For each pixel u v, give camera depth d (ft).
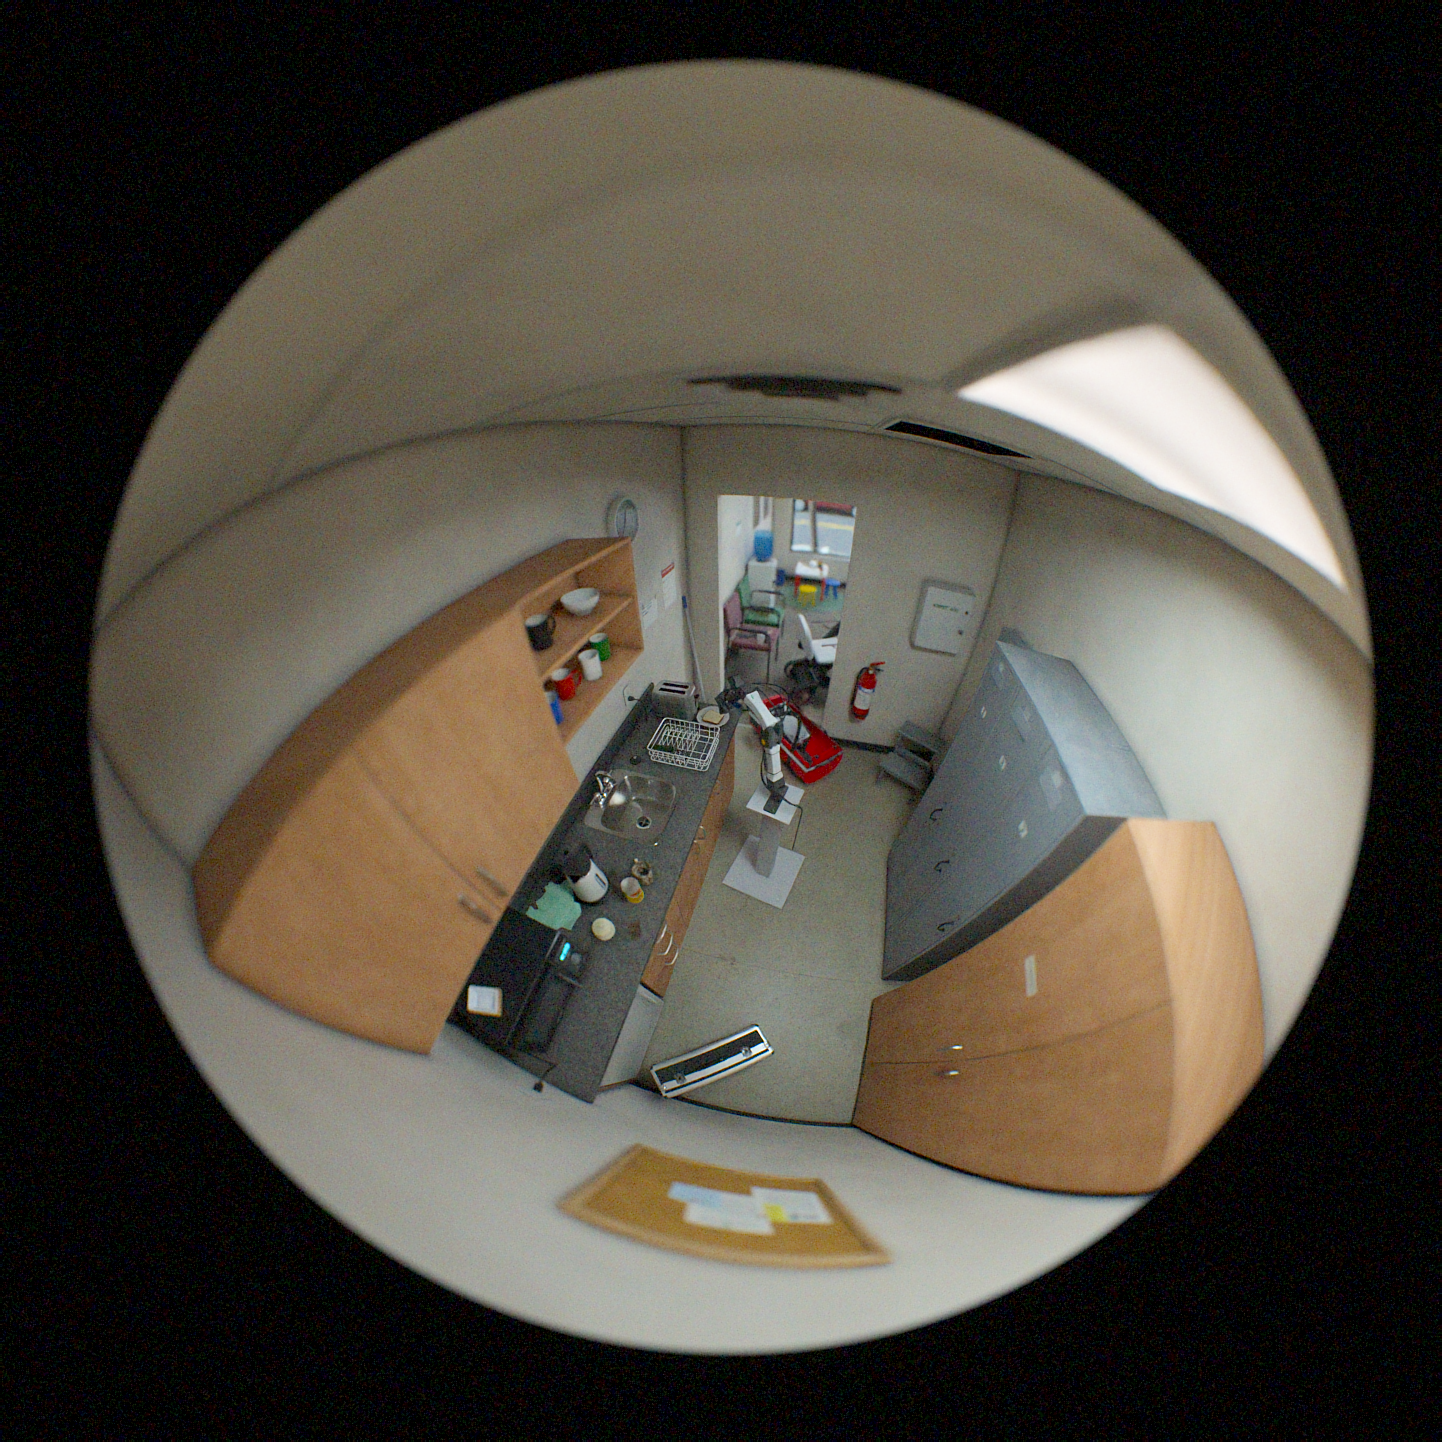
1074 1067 0.887
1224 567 1.050
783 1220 0.653
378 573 1.965
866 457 6.225
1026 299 0.322
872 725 10.341
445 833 2.075
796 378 1.996
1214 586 1.244
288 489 0.908
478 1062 1.966
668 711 7.359
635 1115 2.478
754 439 6.565
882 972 5.923
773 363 1.655
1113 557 2.924
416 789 1.822
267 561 0.940
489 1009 2.432
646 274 0.548
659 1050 4.816
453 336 0.573
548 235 0.255
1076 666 3.932
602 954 3.923
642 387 2.276
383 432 1.218
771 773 5.871
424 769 1.888
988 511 6.038
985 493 5.830
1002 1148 0.846
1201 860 0.997
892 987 5.636
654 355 1.426
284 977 0.546
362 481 1.516
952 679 8.741
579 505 4.400
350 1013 0.907
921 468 6.007
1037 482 4.638
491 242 0.210
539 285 0.472
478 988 2.538
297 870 0.879
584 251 0.367
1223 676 1.233
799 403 2.675
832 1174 1.435
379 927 1.382
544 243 0.280
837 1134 2.880
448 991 1.862
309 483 1.064
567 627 3.971
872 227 0.274
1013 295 0.335
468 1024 2.779
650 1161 1.312
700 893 7.542
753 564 14.970
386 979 1.312
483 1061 2.070
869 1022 5.123
